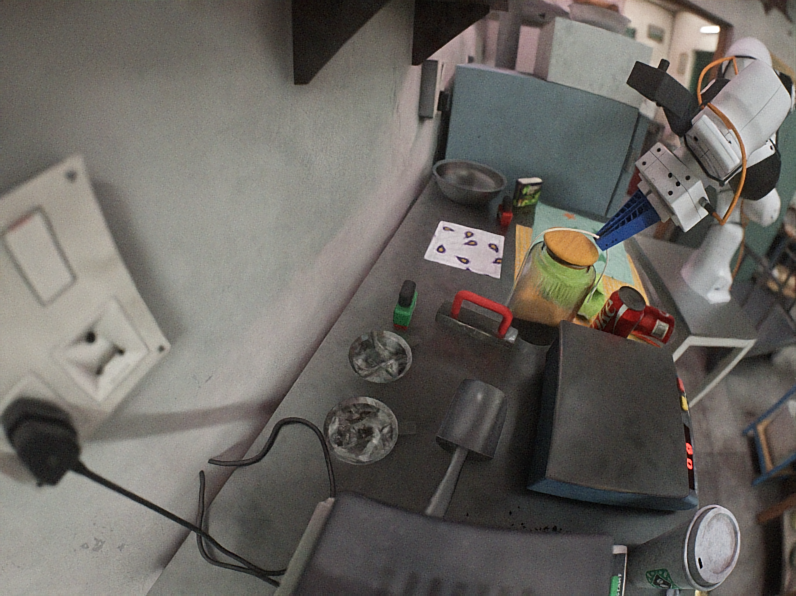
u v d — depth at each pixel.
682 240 1.934
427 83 0.687
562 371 0.303
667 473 0.173
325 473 0.284
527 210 0.793
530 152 0.852
